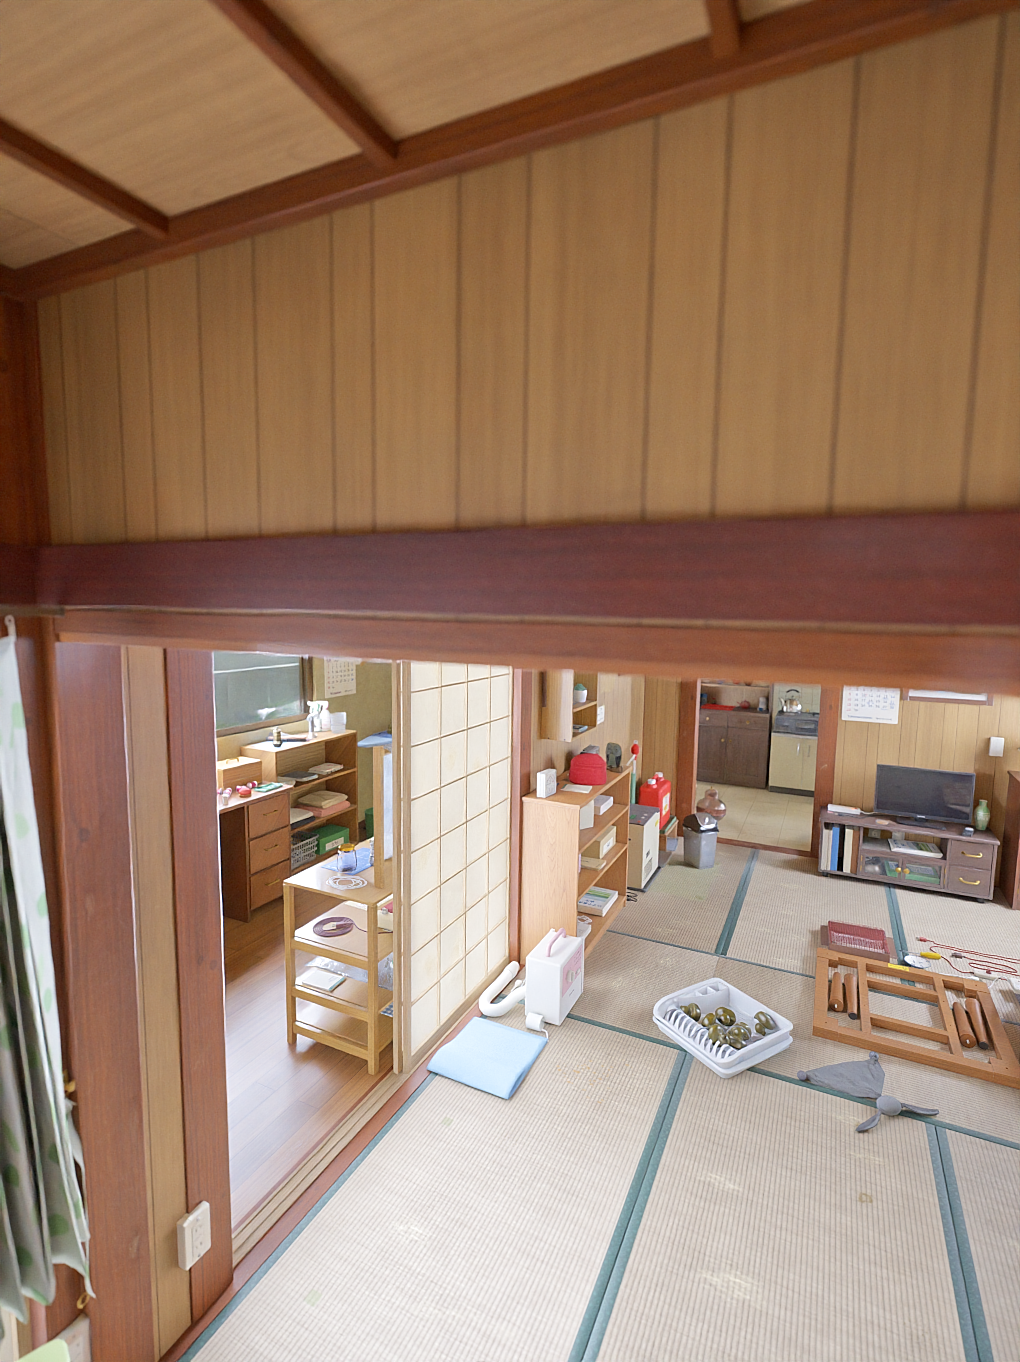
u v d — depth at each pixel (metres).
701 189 0.717
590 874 3.594
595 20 0.662
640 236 0.748
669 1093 2.535
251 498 1.029
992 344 0.622
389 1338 1.674
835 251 0.669
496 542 0.833
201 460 1.067
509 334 0.825
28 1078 1.160
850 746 4.822
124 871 1.421
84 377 1.170
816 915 4.039
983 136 0.611
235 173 0.907
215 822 1.665
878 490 0.671
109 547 1.148
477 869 3.075
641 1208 2.048
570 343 0.793
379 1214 2.014
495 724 3.152
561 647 0.828
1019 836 4.102
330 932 2.783
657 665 0.786
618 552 0.768
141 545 1.113
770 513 0.716
